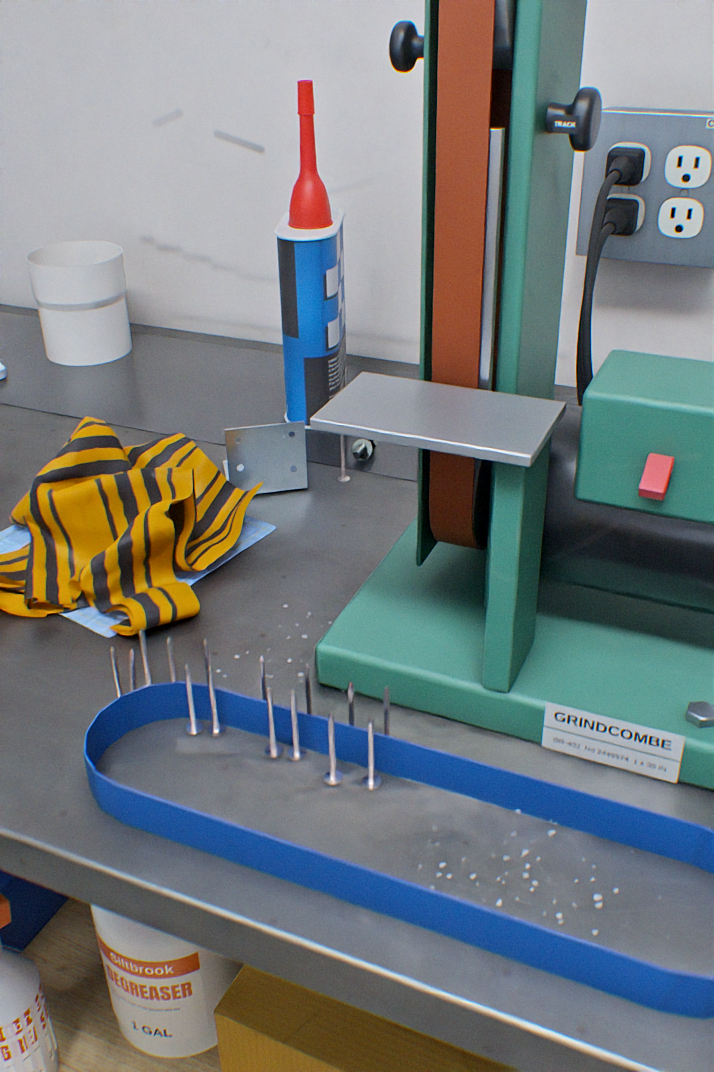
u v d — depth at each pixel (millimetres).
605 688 553
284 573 710
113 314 1034
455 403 516
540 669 567
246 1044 907
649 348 941
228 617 667
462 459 560
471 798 527
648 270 908
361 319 1046
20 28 1047
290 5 926
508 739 564
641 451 494
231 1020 899
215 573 711
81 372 1027
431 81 487
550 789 502
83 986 1157
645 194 834
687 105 834
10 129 1110
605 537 539
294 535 753
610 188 763
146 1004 1033
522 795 512
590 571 556
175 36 984
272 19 938
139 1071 1071
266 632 652
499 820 514
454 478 568
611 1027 418
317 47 934
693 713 525
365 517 773
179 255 1098
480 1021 429
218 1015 905
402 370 1017
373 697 591
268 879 486
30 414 944
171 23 979
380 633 598
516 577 512
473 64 461
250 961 478
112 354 1049
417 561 620
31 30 1043
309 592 689
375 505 788
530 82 466
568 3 489
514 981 437
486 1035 432
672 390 490
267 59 958
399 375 1005
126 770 549
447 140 482
